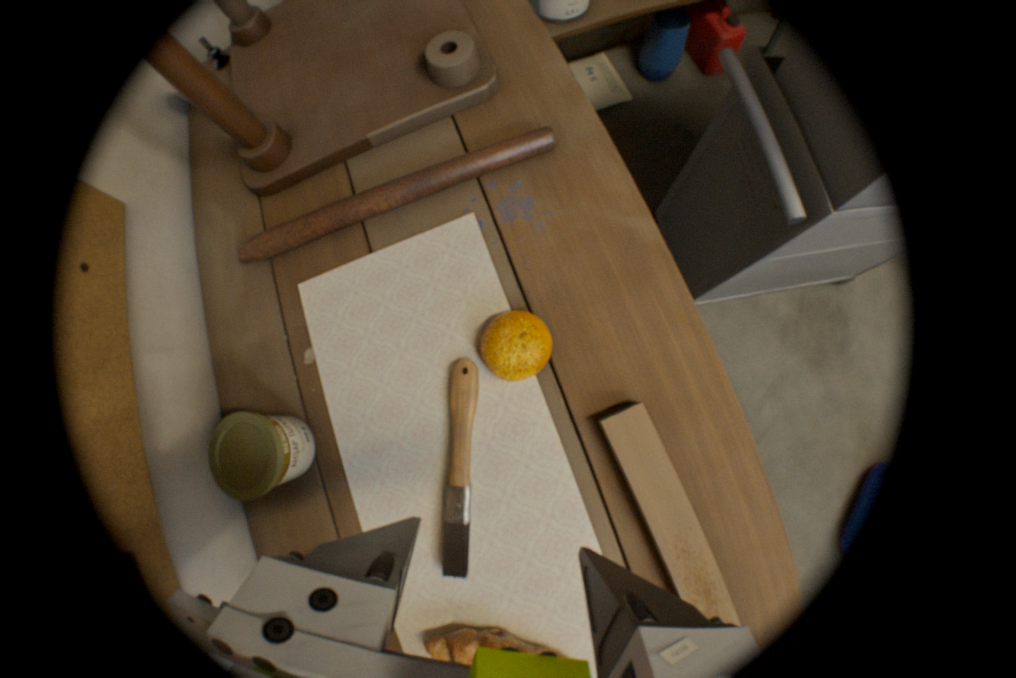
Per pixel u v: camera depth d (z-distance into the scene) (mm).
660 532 335
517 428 390
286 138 463
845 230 582
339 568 111
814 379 1108
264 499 419
